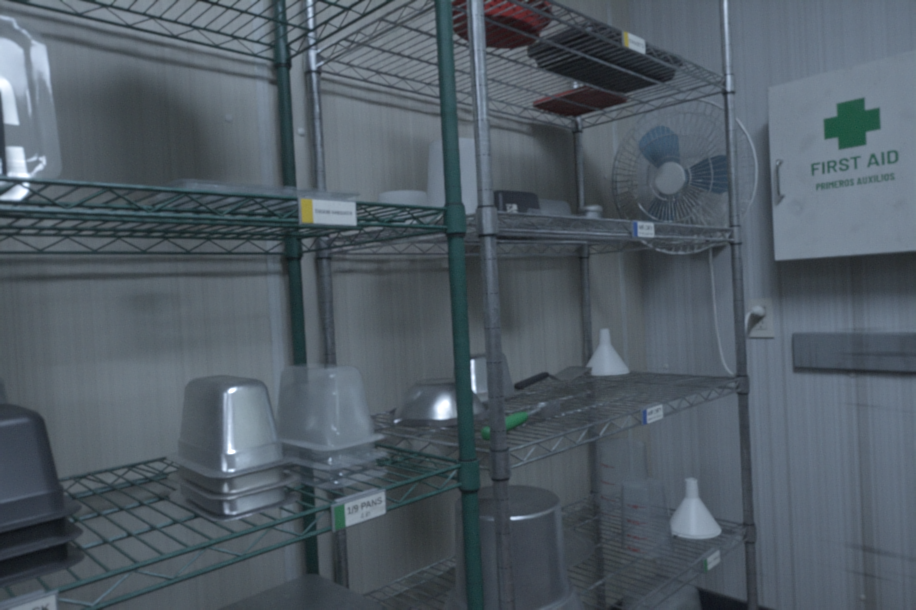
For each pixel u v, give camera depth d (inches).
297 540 29.22
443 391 48.61
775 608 76.30
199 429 31.24
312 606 38.36
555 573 45.76
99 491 35.51
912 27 64.09
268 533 48.55
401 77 56.62
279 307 49.53
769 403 75.60
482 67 37.89
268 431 30.79
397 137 58.04
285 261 50.08
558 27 74.93
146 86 43.30
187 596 44.33
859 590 69.94
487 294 38.12
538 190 71.66
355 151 54.86
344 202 31.23
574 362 75.47
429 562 59.41
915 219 60.15
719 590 81.02
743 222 76.64
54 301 39.31
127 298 42.16
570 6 76.65
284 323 49.89
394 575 56.60
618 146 83.10
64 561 24.89
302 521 50.54
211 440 30.12
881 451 67.82
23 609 21.90
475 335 64.27
